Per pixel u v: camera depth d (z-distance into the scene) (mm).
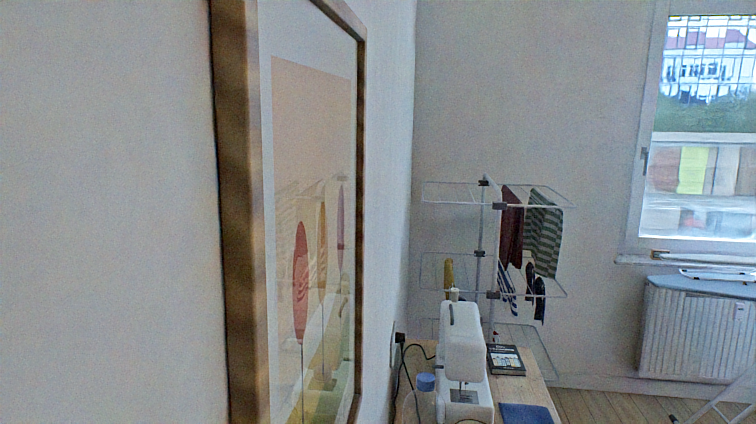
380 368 1156
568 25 2575
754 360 2701
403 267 2225
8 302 112
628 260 2774
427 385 861
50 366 125
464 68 2684
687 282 2327
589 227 2773
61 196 127
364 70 574
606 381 2933
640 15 2523
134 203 158
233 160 216
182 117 187
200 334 209
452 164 2799
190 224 196
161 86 172
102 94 141
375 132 857
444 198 2845
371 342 925
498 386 1678
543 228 2143
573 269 2833
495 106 2704
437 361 1687
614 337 2885
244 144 214
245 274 226
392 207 1357
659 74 2669
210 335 219
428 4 2641
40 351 122
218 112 212
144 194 164
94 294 141
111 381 150
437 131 2772
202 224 207
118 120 149
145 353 168
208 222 212
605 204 2737
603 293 2840
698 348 2726
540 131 2701
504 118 2711
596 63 2595
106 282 146
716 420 2690
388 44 1044
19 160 114
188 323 198
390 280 1388
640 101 2726
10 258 112
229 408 244
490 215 2831
